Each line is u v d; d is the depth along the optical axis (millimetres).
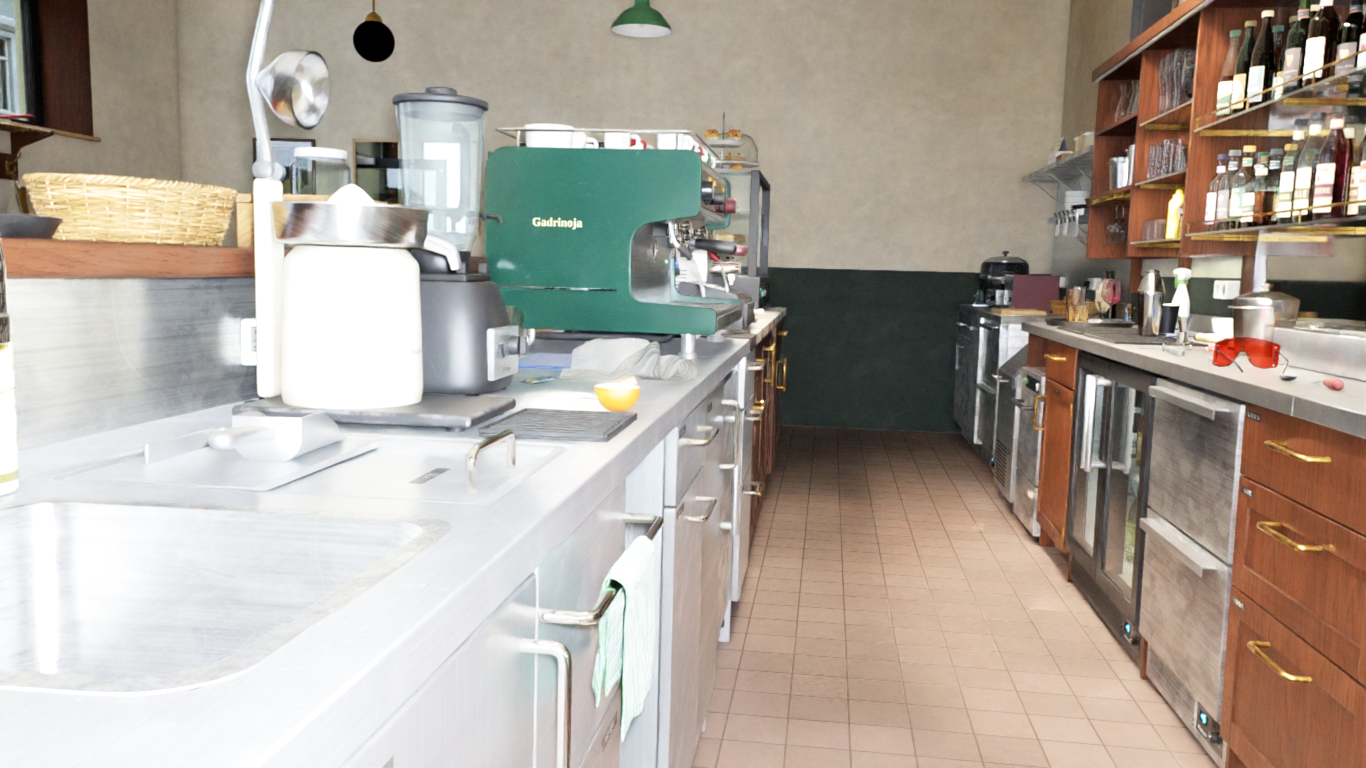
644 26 5079
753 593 3701
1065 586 3900
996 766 2464
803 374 7642
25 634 900
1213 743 2487
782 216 7545
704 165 2542
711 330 2429
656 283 2879
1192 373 2606
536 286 2468
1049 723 2709
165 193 1363
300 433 1122
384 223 1345
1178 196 4158
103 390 1263
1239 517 2315
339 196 1393
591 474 1092
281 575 892
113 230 1340
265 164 1402
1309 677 1964
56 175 1308
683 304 2911
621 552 1289
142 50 7576
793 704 2773
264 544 892
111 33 7257
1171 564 2742
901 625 3414
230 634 901
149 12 7640
